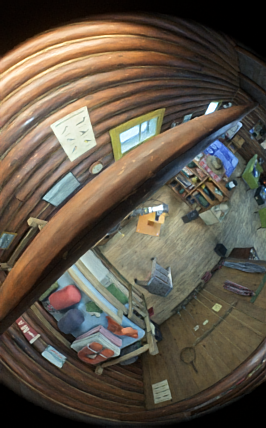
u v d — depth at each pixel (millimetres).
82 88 429
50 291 1040
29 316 798
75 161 1014
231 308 1195
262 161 2379
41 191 950
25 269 205
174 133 279
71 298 947
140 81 605
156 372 862
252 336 456
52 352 578
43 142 631
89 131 823
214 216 2170
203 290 2262
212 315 1427
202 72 589
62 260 241
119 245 2619
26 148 520
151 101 930
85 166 1185
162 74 557
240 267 1681
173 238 2651
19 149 482
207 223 2554
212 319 1344
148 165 258
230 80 733
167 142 267
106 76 422
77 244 246
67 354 699
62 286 1150
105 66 331
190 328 1523
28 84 172
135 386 572
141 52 274
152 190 299
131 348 1024
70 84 360
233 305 1204
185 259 2560
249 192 2931
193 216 2441
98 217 243
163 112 1137
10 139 369
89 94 530
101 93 559
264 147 2011
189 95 1066
